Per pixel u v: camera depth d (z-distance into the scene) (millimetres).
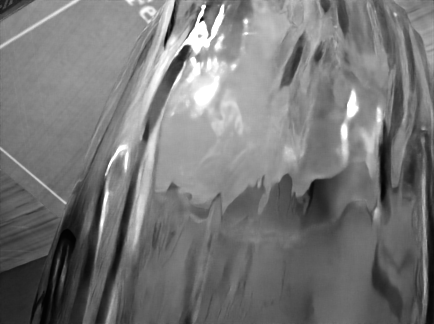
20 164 532
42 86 491
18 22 464
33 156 527
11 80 490
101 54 473
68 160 526
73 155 523
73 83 488
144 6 451
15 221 594
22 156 527
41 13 459
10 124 512
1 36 471
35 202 580
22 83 491
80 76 484
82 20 460
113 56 474
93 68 480
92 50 472
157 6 451
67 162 528
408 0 458
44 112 503
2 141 521
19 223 595
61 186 541
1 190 575
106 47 470
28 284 651
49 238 602
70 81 487
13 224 596
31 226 596
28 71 485
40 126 511
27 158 528
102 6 454
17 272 667
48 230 597
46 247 608
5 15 462
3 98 499
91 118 503
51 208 555
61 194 546
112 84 486
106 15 457
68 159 526
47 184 541
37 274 652
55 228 595
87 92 491
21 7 459
